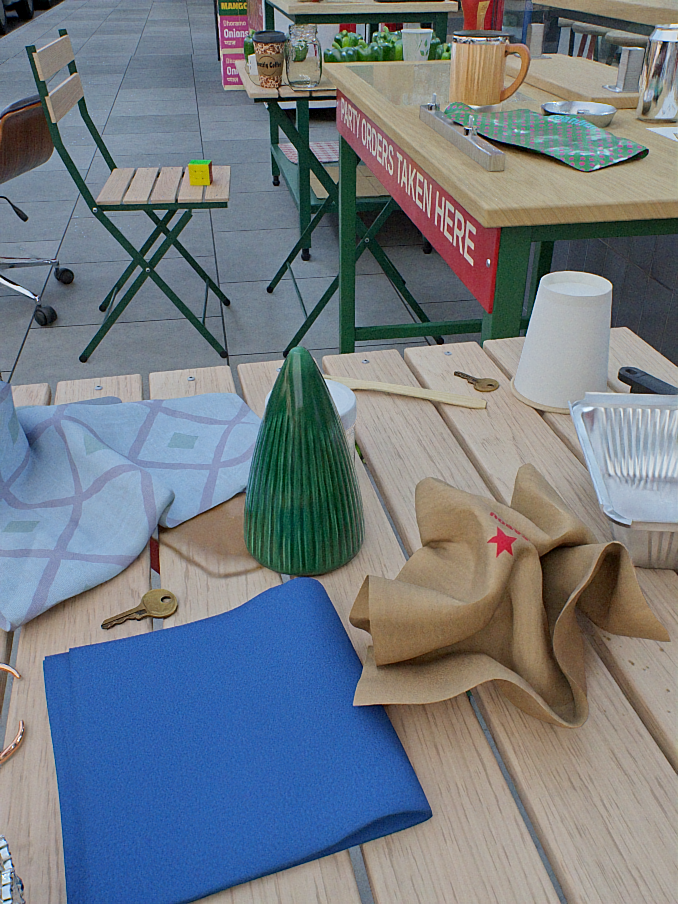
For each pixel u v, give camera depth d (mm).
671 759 385
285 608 434
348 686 390
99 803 348
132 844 332
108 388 684
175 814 345
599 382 644
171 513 528
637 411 560
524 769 371
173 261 3106
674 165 1000
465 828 346
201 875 324
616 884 326
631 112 1298
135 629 446
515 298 941
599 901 320
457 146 1080
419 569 412
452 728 390
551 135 1065
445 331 2132
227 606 461
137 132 5142
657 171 975
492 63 1223
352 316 2061
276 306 2727
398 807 339
